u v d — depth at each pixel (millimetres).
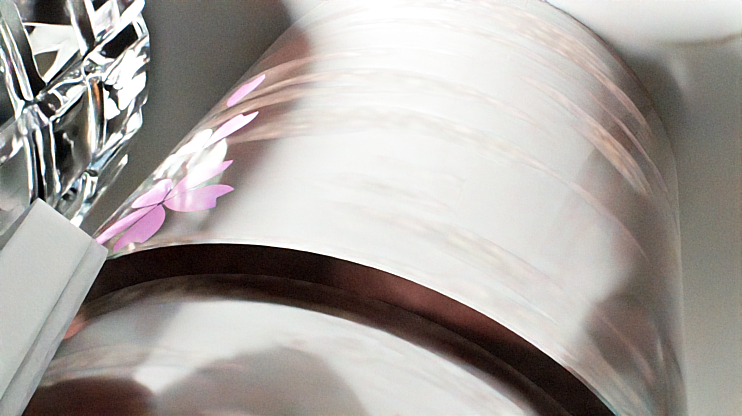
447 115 104
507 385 78
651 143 132
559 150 107
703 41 139
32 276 64
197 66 164
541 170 101
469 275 81
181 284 83
